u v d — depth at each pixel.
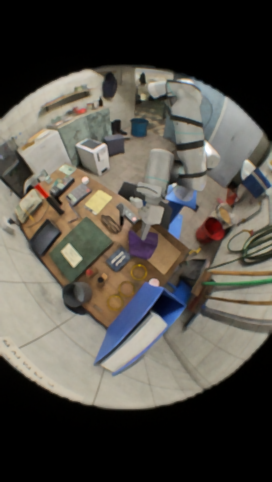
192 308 0.817
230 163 1.272
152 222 0.477
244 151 0.915
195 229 1.466
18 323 0.176
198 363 0.410
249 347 0.182
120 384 0.184
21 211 0.627
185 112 0.223
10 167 0.892
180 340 0.782
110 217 0.651
